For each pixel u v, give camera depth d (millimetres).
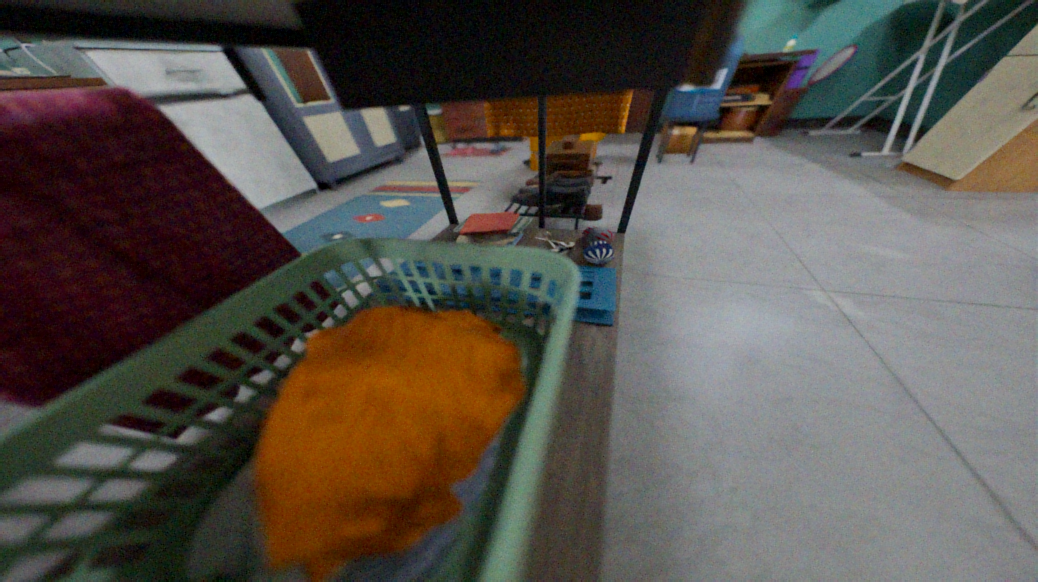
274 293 408
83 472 268
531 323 584
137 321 376
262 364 402
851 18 1914
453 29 281
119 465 288
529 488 177
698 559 393
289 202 1772
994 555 376
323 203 1748
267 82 1427
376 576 282
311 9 297
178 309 408
